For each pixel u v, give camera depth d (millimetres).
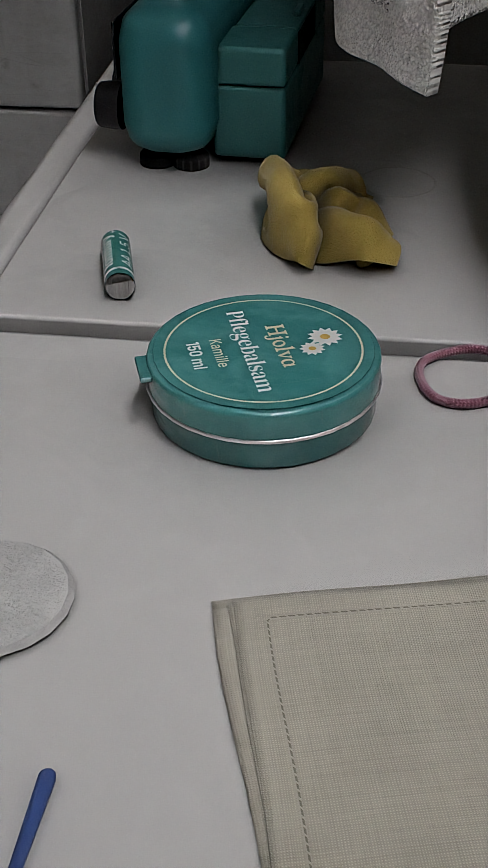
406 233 630
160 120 672
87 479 456
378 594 399
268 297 516
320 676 369
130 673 373
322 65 805
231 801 333
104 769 342
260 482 453
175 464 463
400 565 413
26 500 446
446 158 714
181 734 353
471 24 1505
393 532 428
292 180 595
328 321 499
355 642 381
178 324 498
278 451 455
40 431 483
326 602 396
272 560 416
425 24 472
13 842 323
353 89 817
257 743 347
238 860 317
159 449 472
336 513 437
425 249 614
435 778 337
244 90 679
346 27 519
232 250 616
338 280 588
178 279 591
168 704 362
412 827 323
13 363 527
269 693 363
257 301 514
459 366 520
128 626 390
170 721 357
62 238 630
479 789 334
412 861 315
